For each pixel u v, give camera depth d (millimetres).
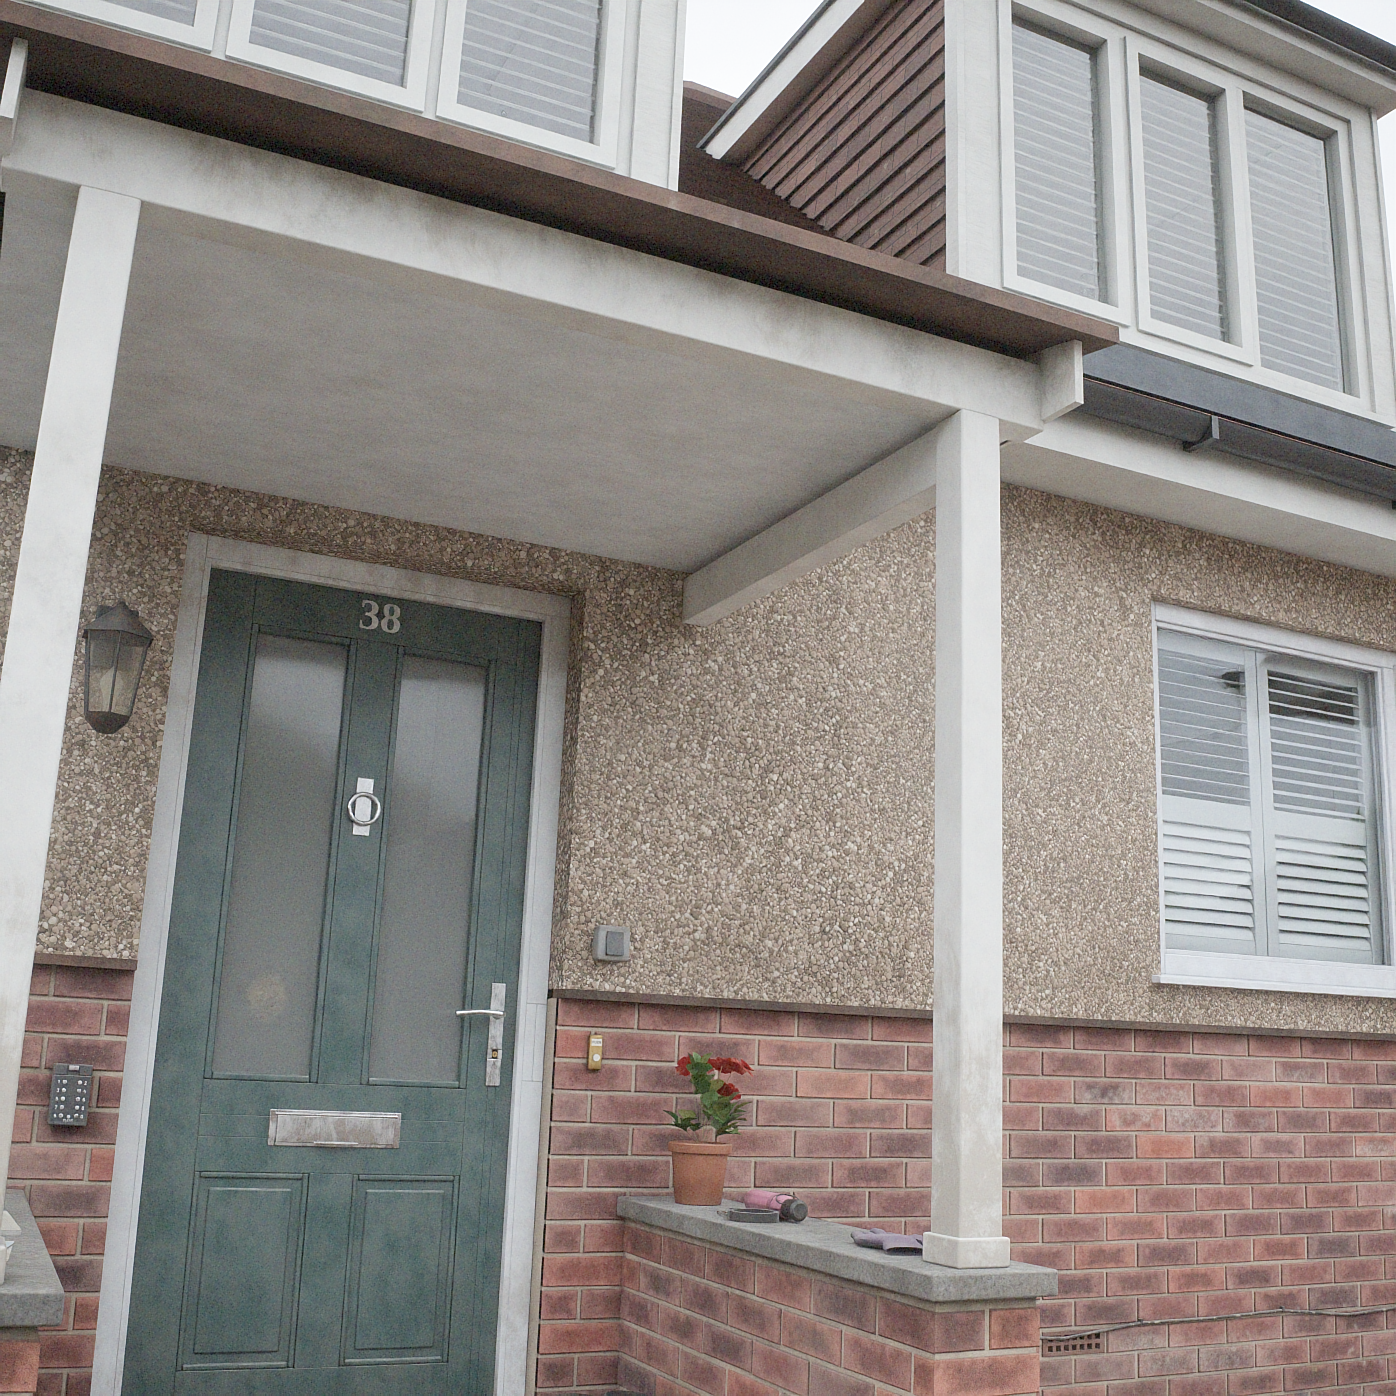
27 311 2686
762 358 2726
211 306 2649
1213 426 4390
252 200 2352
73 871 3214
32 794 2045
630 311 2615
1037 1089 4208
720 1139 3768
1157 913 4492
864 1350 2640
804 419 3027
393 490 3505
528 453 3258
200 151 2330
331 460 3338
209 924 3440
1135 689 4622
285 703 5387
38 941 3157
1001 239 5225
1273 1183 4528
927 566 4363
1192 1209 4367
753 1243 2999
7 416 3156
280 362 2862
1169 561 4788
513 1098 3650
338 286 2564
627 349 2757
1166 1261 4291
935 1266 2554
